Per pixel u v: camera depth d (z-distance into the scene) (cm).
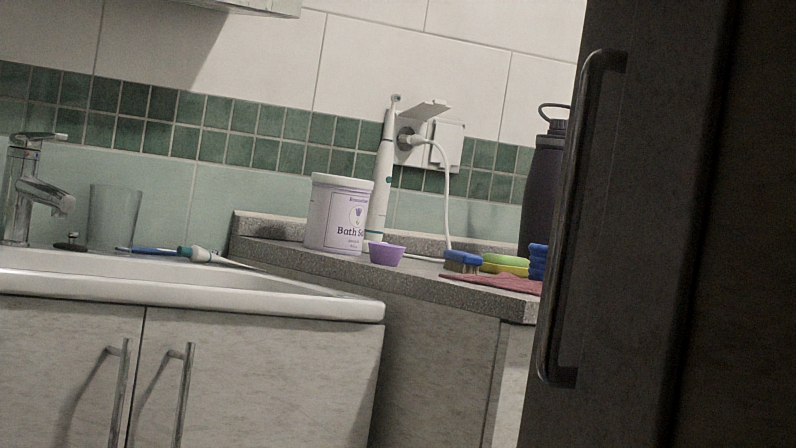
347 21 323.5
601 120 135.3
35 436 248.1
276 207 319.1
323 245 306.1
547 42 352.7
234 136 312.1
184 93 305.1
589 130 130.1
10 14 284.2
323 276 297.3
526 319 268.4
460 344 275.9
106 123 296.8
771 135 118.7
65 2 289.7
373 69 328.2
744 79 120.5
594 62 130.0
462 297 276.4
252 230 314.3
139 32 298.5
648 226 123.2
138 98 299.9
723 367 119.8
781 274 117.4
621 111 125.5
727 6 120.6
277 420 272.4
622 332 123.9
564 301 130.5
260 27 312.6
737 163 120.3
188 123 306.2
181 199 307.2
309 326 273.9
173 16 302.0
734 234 120.1
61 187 293.3
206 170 309.5
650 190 123.3
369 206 320.2
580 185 130.2
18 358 245.2
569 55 356.6
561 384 131.5
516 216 353.2
